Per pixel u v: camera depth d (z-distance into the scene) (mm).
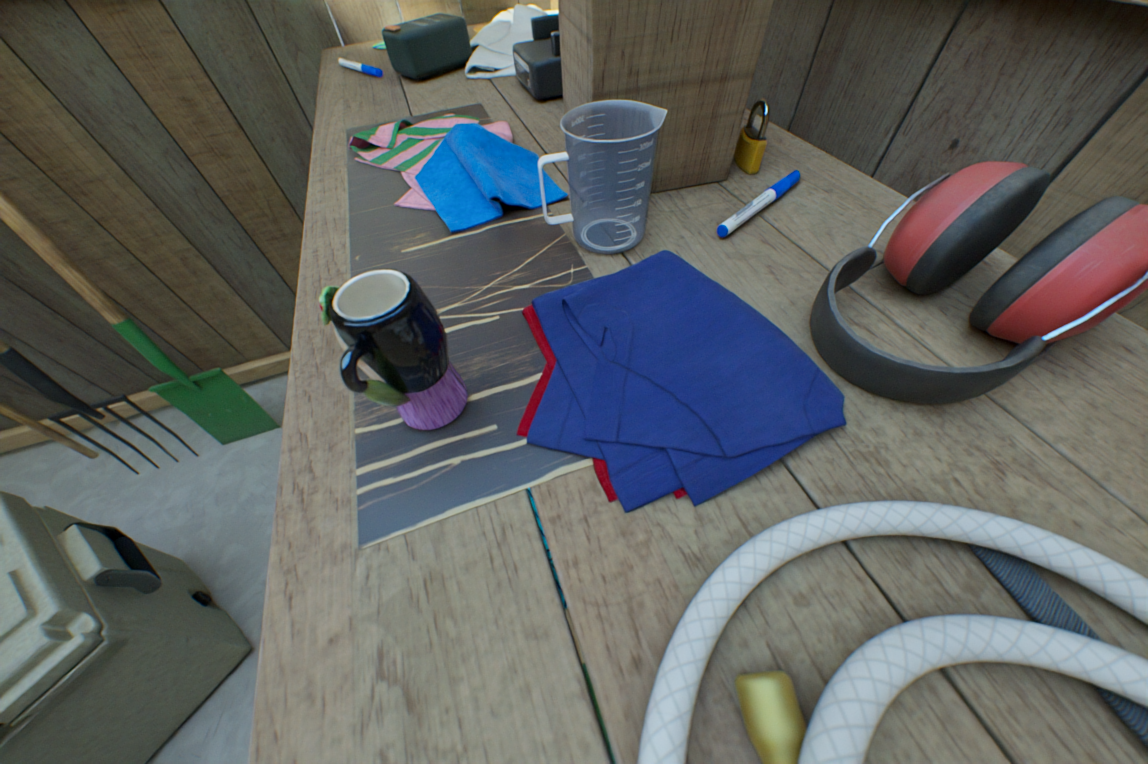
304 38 877
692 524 207
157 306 1178
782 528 189
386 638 184
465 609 190
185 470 1268
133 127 887
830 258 331
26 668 575
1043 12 291
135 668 712
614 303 285
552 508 217
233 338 1332
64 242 994
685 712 146
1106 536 192
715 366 247
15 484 1274
